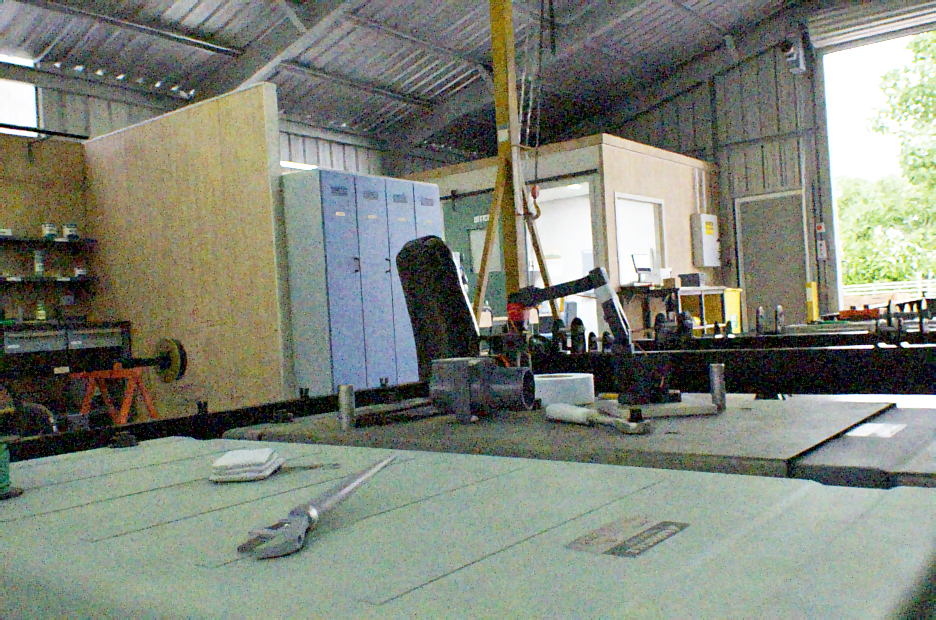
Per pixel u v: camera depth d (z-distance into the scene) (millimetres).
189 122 6120
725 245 10780
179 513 871
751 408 1439
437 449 1263
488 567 619
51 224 6634
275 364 5613
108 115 7588
